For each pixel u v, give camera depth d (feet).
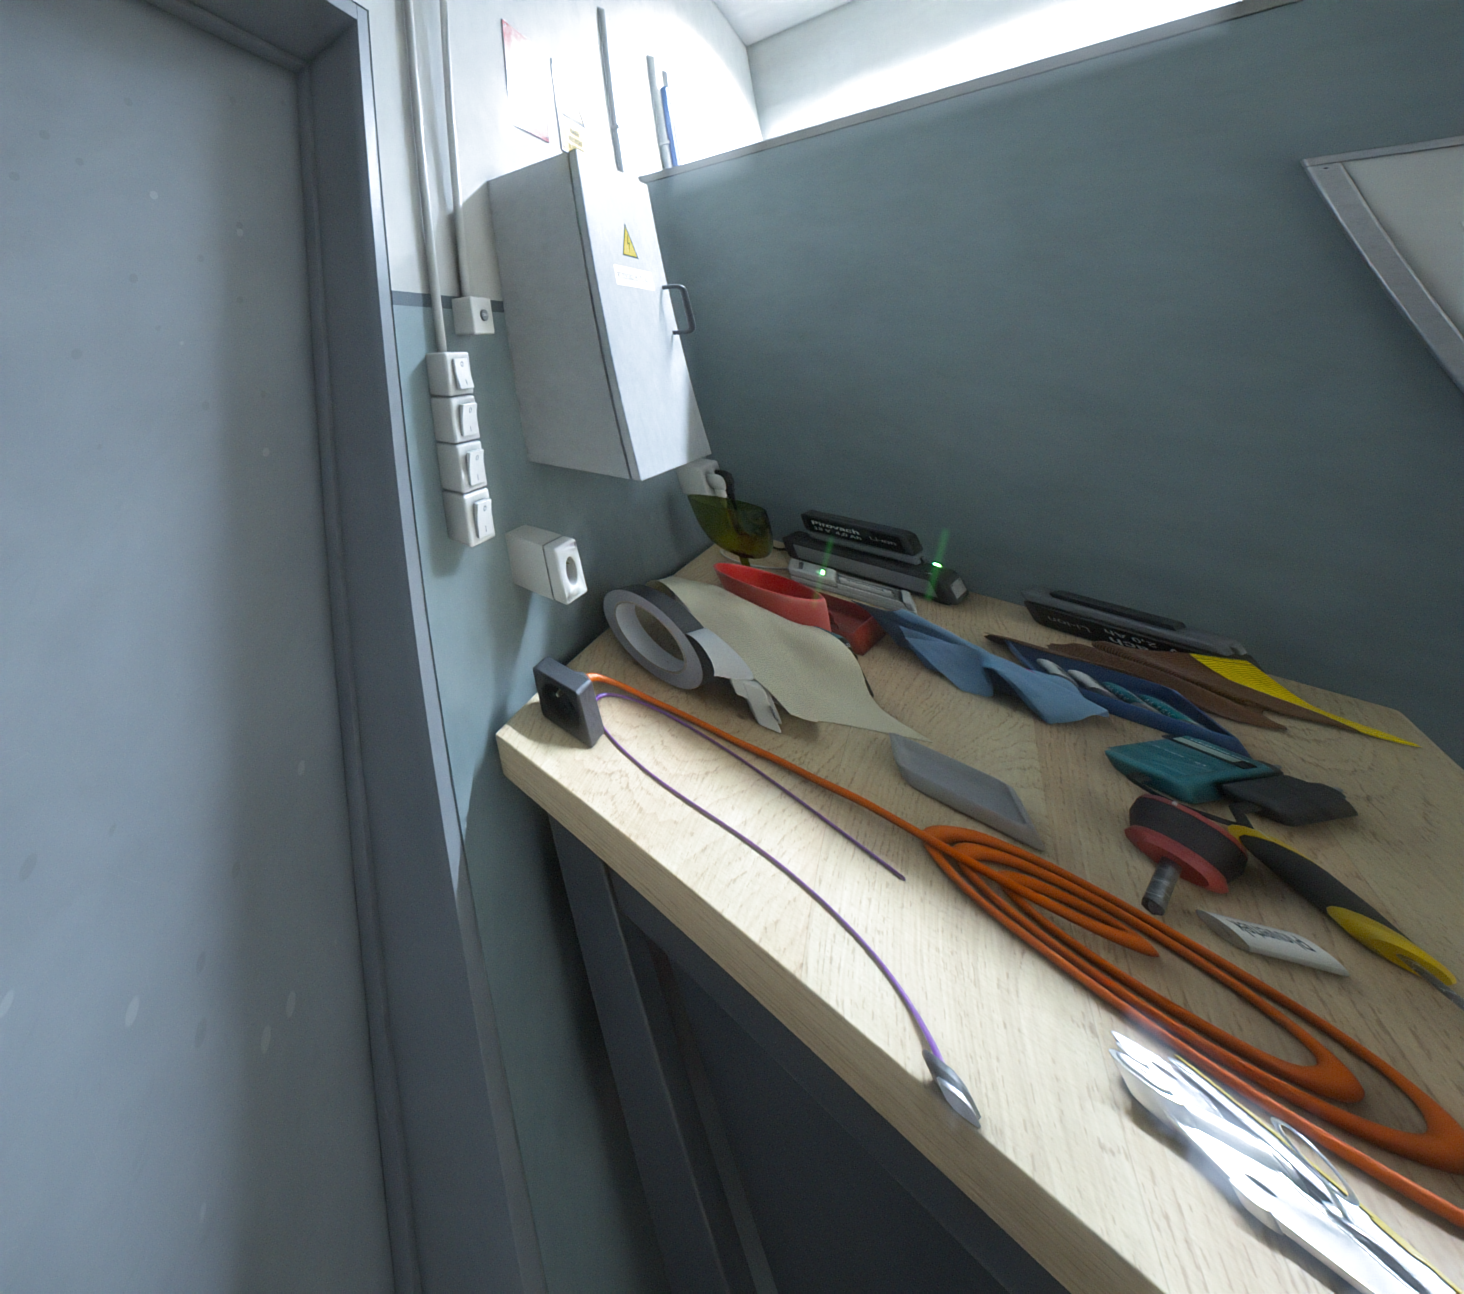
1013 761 2.464
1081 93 3.875
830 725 2.459
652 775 2.064
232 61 2.696
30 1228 1.608
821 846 1.942
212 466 2.191
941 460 4.062
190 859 1.908
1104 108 3.826
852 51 9.648
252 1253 1.919
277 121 2.842
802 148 4.581
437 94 3.035
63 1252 1.645
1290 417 3.493
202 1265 1.834
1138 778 2.456
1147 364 3.679
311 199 2.796
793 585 3.046
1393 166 3.406
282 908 2.098
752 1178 1.958
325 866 2.238
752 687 2.401
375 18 2.727
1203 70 3.690
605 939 2.009
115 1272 1.709
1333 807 2.522
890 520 4.201
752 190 4.758
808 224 4.509
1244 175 3.591
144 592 1.921
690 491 4.292
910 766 2.312
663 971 2.626
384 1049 2.190
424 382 2.451
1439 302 3.335
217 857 1.967
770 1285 2.549
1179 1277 1.382
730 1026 1.944
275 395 2.486
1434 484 3.351
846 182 4.401
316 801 2.256
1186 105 3.697
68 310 1.912
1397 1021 1.906
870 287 4.275
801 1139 1.868
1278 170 3.551
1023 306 3.898
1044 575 3.862
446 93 2.969
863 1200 1.802
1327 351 3.458
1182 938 1.929
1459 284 3.320
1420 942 2.139
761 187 4.721
